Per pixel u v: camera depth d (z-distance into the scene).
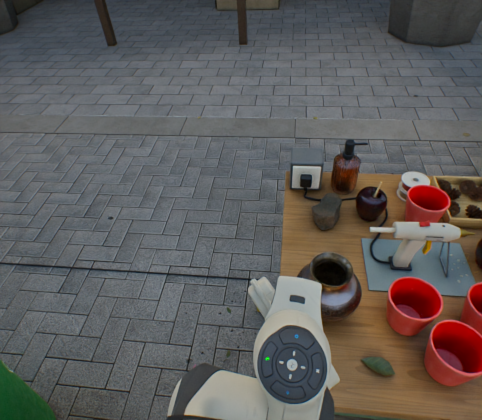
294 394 0.348
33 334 1.742
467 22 3.793
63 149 2.875
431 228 0.835
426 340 0.802
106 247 2.113
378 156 2.604
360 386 0.740
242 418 0.384
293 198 1.152
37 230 2.241
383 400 0.719
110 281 1.939
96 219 2.284
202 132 2.951
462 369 0.747
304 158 1.116
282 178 2.481
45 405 1.409
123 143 2.893
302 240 1.025
